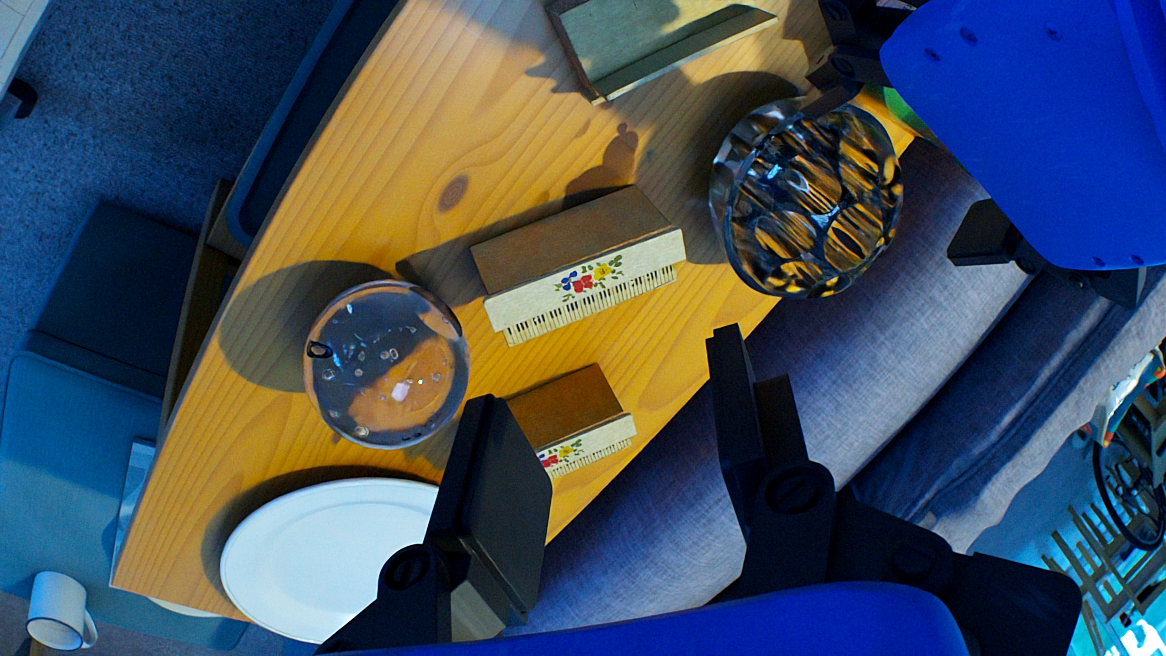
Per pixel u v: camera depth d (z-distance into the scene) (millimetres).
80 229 777
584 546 540
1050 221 159
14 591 767
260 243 318
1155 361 732
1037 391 387
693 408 501
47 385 596
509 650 78
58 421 621
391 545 469
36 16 526
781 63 324
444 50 284
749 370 128
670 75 316
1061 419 375
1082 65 102
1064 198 143
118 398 636
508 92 304
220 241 765
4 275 881
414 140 307
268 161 716
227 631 922
